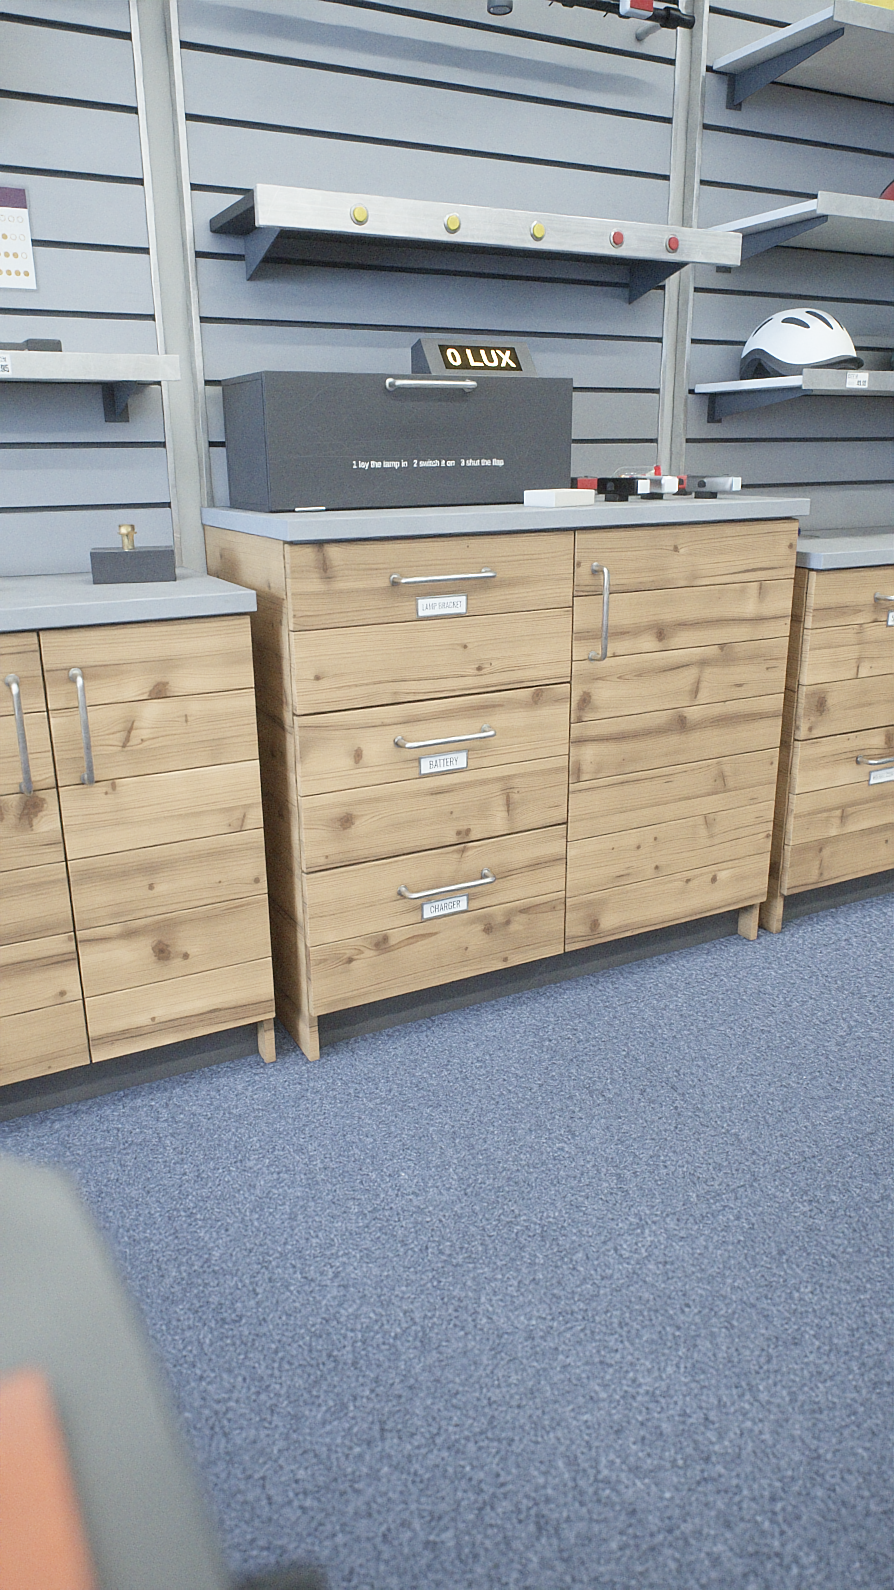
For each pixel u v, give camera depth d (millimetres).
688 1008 1987
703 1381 1194
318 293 1885
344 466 1713
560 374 2144
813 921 2345
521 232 1761
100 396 1766
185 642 1549
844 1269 1354
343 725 1666
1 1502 274
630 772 1958
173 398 1851
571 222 1797
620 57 2029
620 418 2235
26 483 1749
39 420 1734
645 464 2293
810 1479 1079
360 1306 1304
